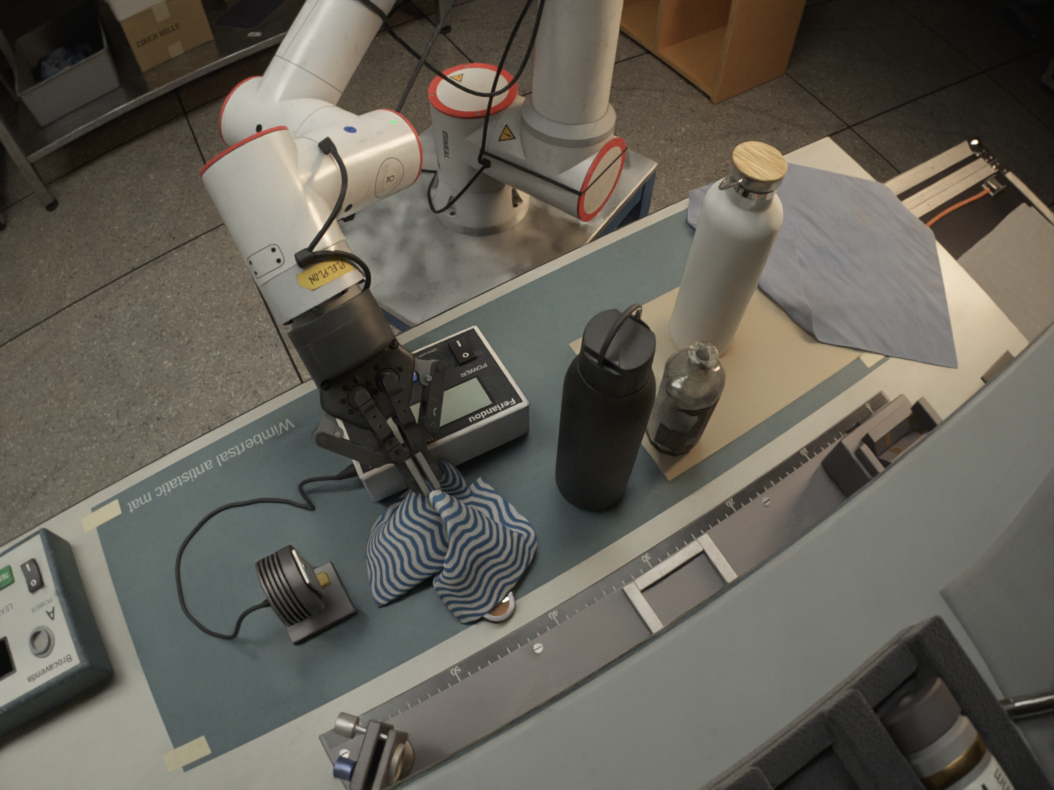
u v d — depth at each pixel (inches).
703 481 27.34
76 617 22.79
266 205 19.57
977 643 7.78
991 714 6.44
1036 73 99.99
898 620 8.03
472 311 31.34
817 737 6.72
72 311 75.73
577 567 25.82
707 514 26.12
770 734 7.46
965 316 31.09
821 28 101.53
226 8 90.34
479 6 102.99
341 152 21.47
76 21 84.98
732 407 28.84
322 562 25.95
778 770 6.57
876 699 6.87
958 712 6.29
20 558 23.43
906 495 8.86
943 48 101.12
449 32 99.35
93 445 67.16
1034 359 9.88
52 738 22.11
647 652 8.02
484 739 8.22
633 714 7.66
